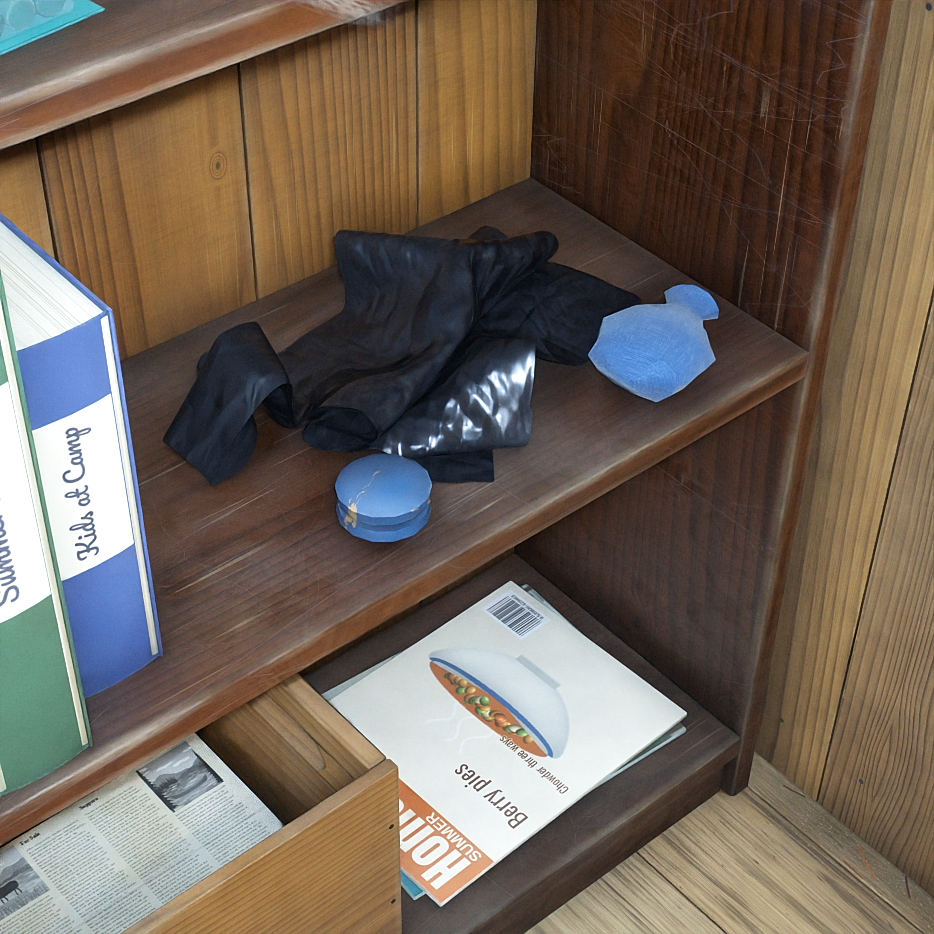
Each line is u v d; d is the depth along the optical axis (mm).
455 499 1050
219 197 1130
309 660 973
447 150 1247
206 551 1013
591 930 1376
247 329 1079
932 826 1363
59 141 1026
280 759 1253
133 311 1132
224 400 1058
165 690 934
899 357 1176
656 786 1382
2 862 1237
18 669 837
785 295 1159
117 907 1210
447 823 1340
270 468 1068
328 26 751
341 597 987
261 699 1257
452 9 1178
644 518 1397
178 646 958
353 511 1001
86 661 913
